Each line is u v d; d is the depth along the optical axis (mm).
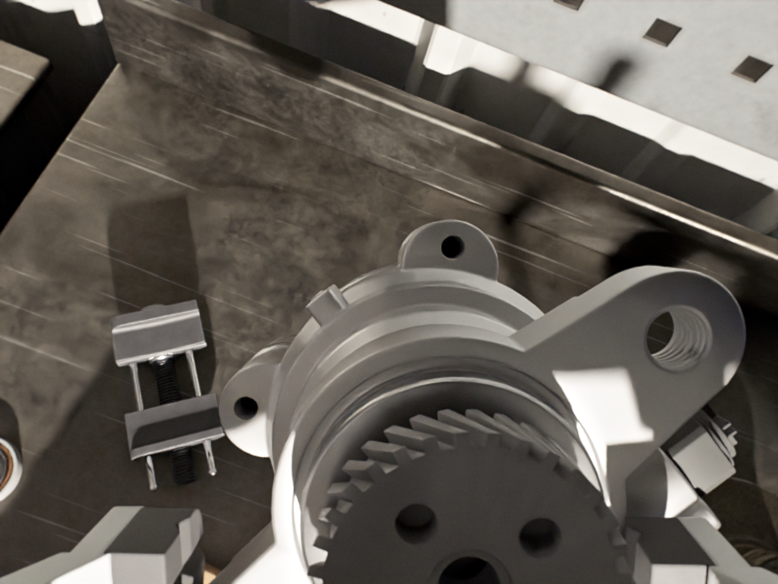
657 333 374
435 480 80
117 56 370
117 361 295
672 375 103
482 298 135
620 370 103
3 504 285
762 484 351
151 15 328
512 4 251
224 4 389
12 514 284
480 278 145
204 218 351
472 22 265
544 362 102
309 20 373
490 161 343
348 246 360
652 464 119
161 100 373
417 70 369
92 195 345
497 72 367
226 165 365
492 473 80
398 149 360
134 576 96
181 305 305
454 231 145
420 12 269
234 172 365
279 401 136
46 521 285
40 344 312
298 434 103
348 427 96
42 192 341
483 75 372
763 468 354
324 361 127
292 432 103
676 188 403
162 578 96
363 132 357
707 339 103
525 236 382
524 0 248
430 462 80
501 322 131
